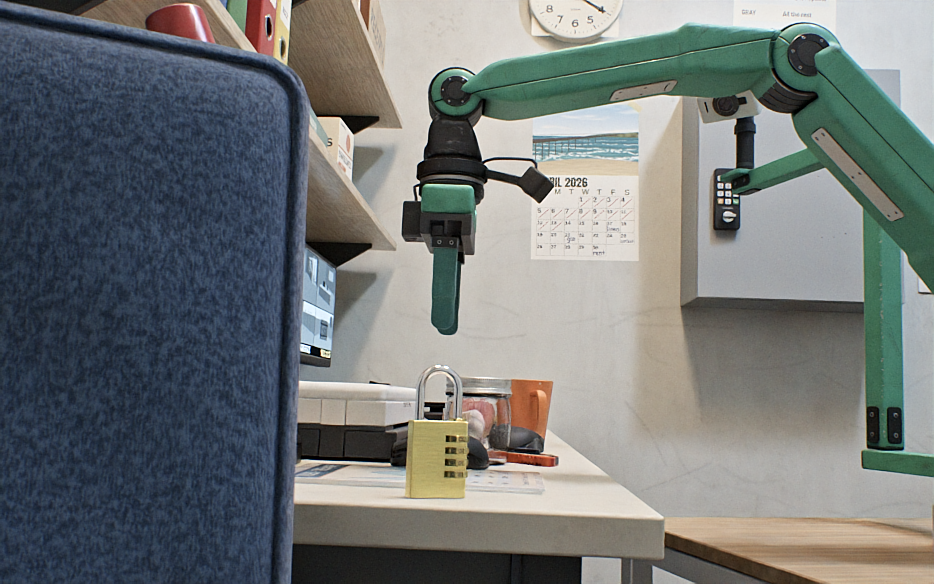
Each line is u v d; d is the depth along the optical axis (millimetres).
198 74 409
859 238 2164
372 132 2467
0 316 356
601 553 561
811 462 2311
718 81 869
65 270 367
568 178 2429
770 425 2327
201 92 407
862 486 2299
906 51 2440
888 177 839
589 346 2370
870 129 841
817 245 2166
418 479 608
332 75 2028
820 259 2161
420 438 612
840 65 847
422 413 618
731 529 965
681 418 2338
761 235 2174
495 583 1859
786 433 2323
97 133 381
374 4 1987
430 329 2392
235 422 387
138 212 382
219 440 382
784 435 2322
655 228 2404
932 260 870
